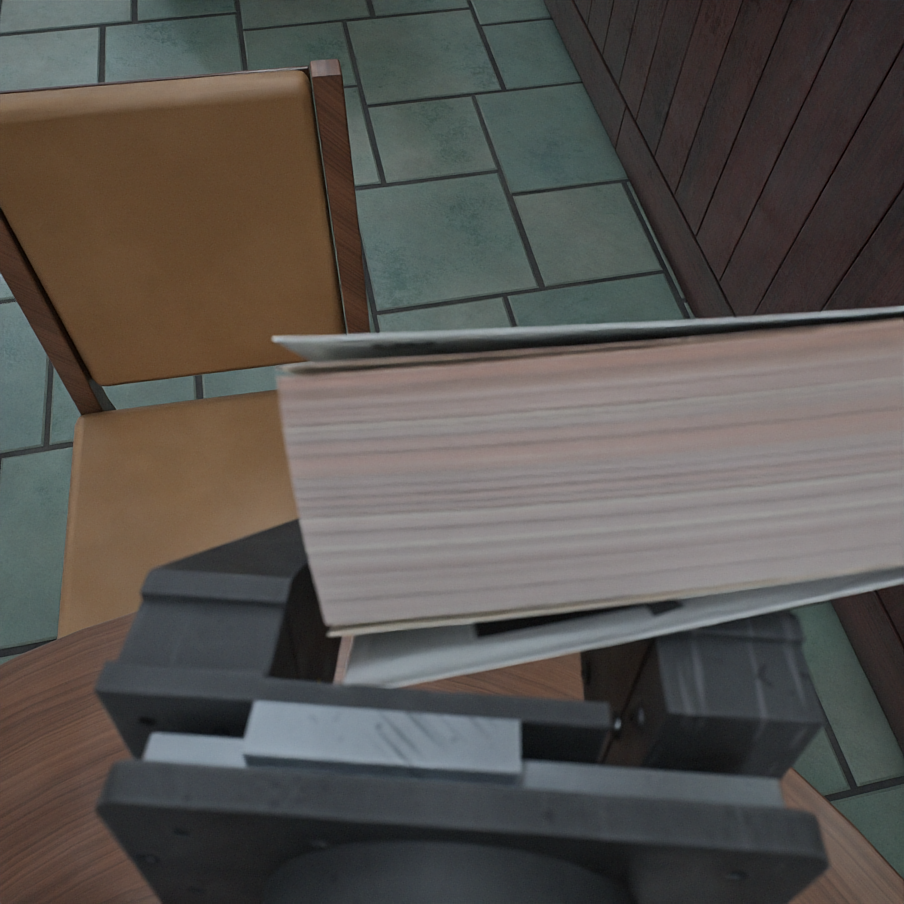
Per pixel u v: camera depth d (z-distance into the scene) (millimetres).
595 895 109
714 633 128
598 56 2094
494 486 119
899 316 145
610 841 102
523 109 2180
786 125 1345
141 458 1038
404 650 136
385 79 2236
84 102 759
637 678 139
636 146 1954
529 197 1999
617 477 120
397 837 106
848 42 1164
